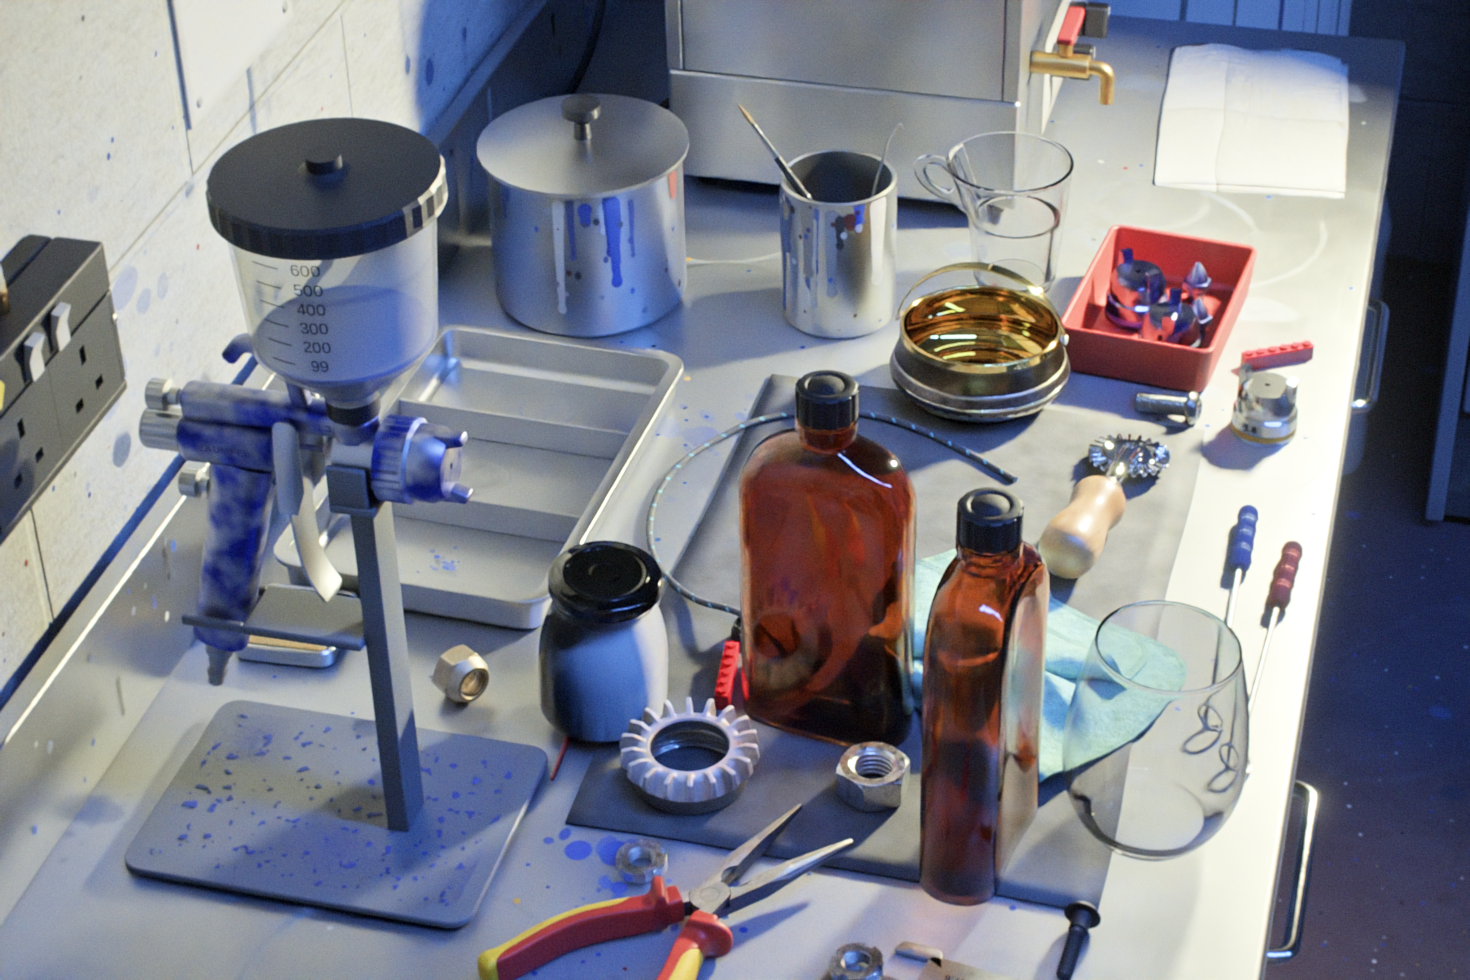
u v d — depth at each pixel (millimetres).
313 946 1399
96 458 1507
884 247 1828
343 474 1322
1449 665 2994
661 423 1777
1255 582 1625
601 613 1460
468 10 1990
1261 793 1474
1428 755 2875
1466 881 2721
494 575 1644
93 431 1499
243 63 1620
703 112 1984
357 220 1218
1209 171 2026
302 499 1346
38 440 1348
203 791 1486
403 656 1412
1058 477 1712
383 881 1426
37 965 1393
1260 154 2044
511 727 1534
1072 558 1595
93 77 1448
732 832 1456
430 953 1392
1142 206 1989
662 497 1710
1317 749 2887
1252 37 2204
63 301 1356
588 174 1808
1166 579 1625
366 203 1230
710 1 1934
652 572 1485
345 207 1227
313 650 1578
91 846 1464
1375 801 2820
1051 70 1937
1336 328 1849
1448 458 3126
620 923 1387
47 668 1441
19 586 1439
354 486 1325
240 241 1229
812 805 1472
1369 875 2732
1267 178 2014
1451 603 3082
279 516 1704
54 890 1437
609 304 1847
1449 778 2845
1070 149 2061
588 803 1478
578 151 1833
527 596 1584
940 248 1948
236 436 1340
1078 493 1647
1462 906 2693
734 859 1416
